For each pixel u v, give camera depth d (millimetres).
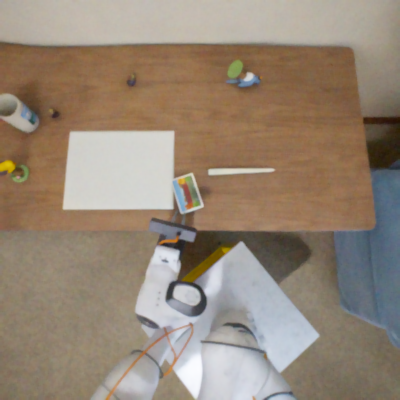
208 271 917
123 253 1660
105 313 1596
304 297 1611
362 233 1241
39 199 971
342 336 1568
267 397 492
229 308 895
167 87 1052
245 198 970
